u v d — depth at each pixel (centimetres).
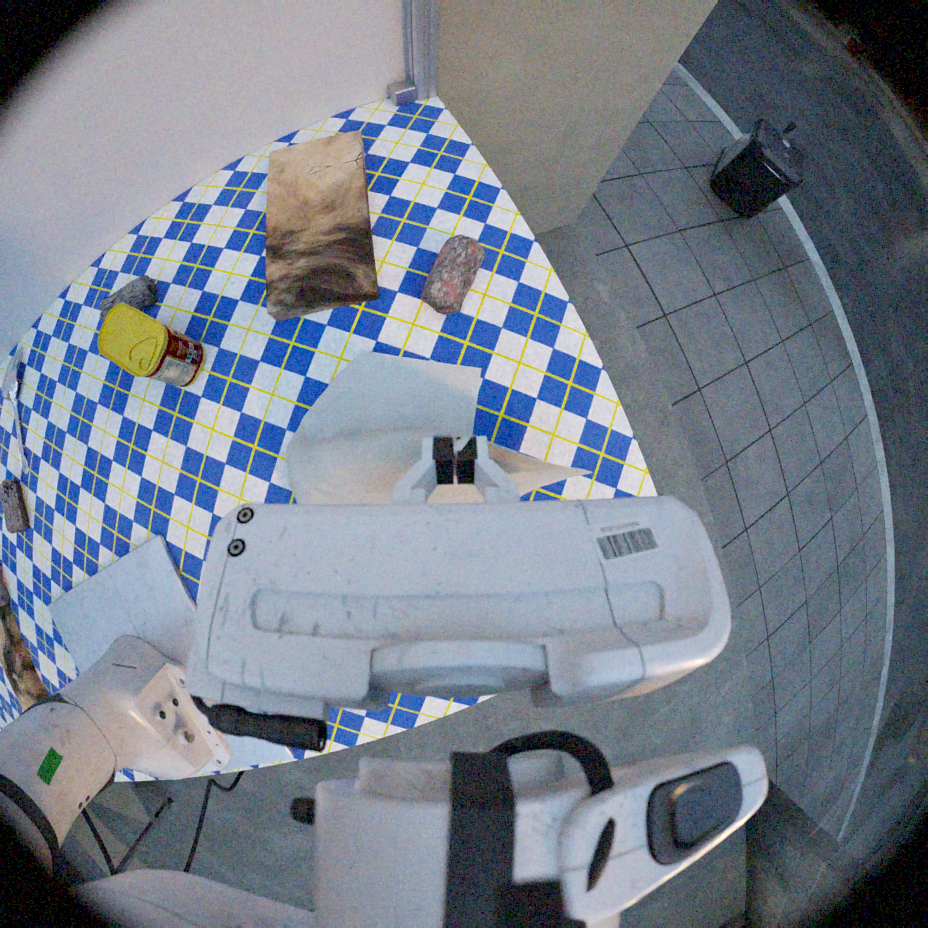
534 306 38.4
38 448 33.5
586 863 5.0
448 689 10.9
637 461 39.5
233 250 35.7
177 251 35.1
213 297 35.7
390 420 37.4
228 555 12.6
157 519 35.6
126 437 35.1
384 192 36.9
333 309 36.9
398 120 36.8
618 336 121.8
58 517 34.0
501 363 38.2
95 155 20.2
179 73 18.3
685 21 32.0
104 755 19.5
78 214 25.2
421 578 12.4
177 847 109.6
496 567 12.7
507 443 38.4
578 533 13.5
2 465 32.5
